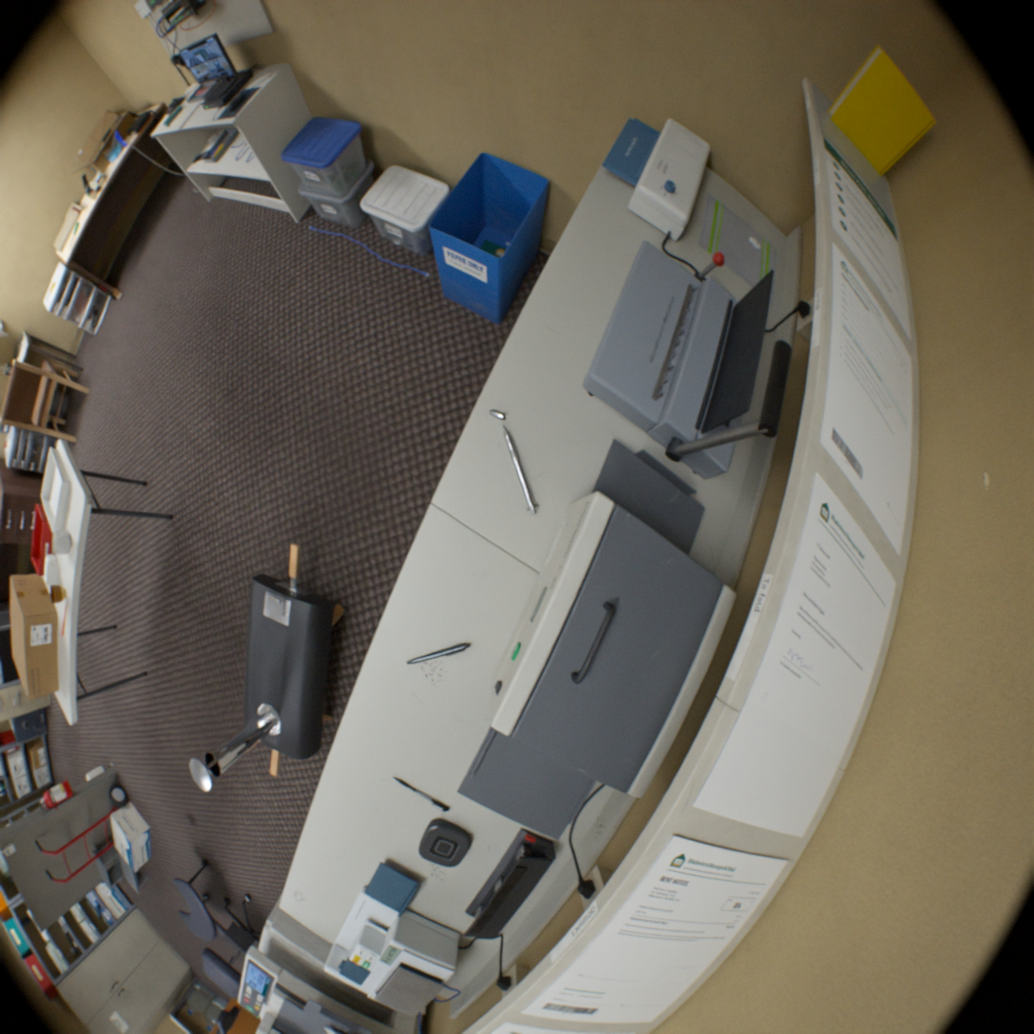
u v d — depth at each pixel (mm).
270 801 1545
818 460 252
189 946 1450
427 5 600
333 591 1586
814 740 239
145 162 1267
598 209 743
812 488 250
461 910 689
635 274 661
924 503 237
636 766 503
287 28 666
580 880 553
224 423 1607
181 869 1500
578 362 730
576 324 732
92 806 1140
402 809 698
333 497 1599
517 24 617
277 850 1532
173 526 1588
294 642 1269
